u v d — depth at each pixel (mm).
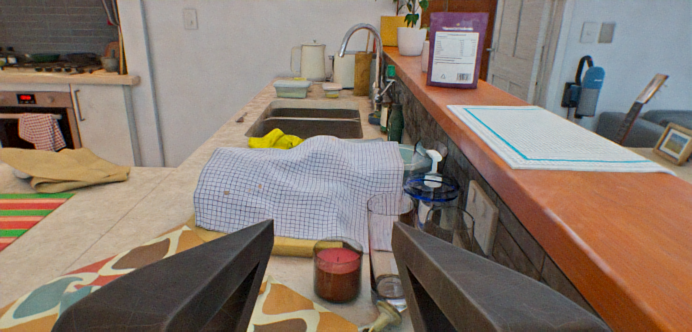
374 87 1737
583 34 2484
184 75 2680
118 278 85
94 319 70
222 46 2607
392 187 847
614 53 2522
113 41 3070
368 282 637
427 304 115
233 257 101
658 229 359
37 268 662
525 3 2884
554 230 376
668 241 340
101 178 977
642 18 2448
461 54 992
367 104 1879
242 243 113
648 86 2163
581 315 73
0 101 2619
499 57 3306
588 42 2499
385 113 1387
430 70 1038
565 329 69
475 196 659
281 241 703
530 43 2762
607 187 446
